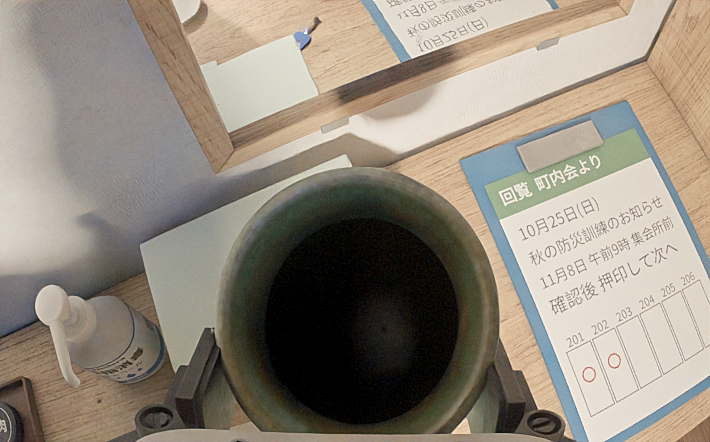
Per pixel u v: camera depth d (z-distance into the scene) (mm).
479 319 168
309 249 263
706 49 545
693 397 509
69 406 548
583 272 567
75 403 549
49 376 561
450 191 613
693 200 592
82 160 426
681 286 553
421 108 580
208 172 520
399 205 179
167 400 156
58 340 393
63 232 493
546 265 573
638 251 571
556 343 543
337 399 275
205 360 162
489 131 637
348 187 178
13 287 528
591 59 633
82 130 398
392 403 280
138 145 444
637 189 597
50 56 326
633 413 510
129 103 399
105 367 481
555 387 528
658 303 548
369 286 336
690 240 571
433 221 175
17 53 309
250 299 181
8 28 289
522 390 163
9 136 363
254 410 166
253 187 576
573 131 622
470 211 604
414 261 292
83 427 540
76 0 301
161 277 497
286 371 255
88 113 387
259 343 183
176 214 556
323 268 287
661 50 629
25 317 590
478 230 596
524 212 595
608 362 531
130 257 586
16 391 551
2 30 288
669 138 623
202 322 481
